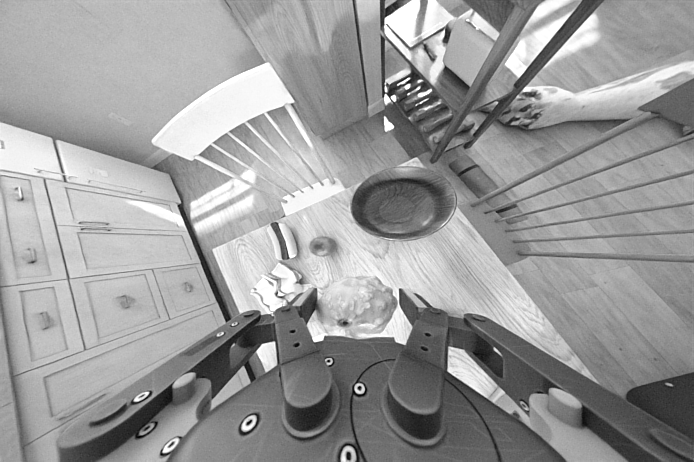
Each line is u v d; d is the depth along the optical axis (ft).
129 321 3.013
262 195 4.616
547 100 2.548
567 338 2.808
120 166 4.372
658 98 0.743
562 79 2.985
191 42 3.488
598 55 2.870
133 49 3.323
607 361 2.669
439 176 0.987
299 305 0.321
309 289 0.416
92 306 2.773
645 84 2.287
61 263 2.745
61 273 2.692
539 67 1.772
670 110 0.752
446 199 1.025
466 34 1.777
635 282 2.627
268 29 2.031
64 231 2.956
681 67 2.208
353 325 0.346
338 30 2.258
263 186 4.621
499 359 0.231
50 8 2.658
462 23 1.761
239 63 4.064
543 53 1.663
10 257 2.411
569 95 2.470
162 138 1.338
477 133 2.875
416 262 1.227
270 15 1.929
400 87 3.356
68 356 2.389
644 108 0.790
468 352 0.253
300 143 4.369
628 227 2.676
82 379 2.357
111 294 3.015
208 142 1.536
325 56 2.494
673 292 2.516
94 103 3.885
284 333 0.205
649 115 0.790
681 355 2.466
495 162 3.197
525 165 3.071
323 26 2.170
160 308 3.444
